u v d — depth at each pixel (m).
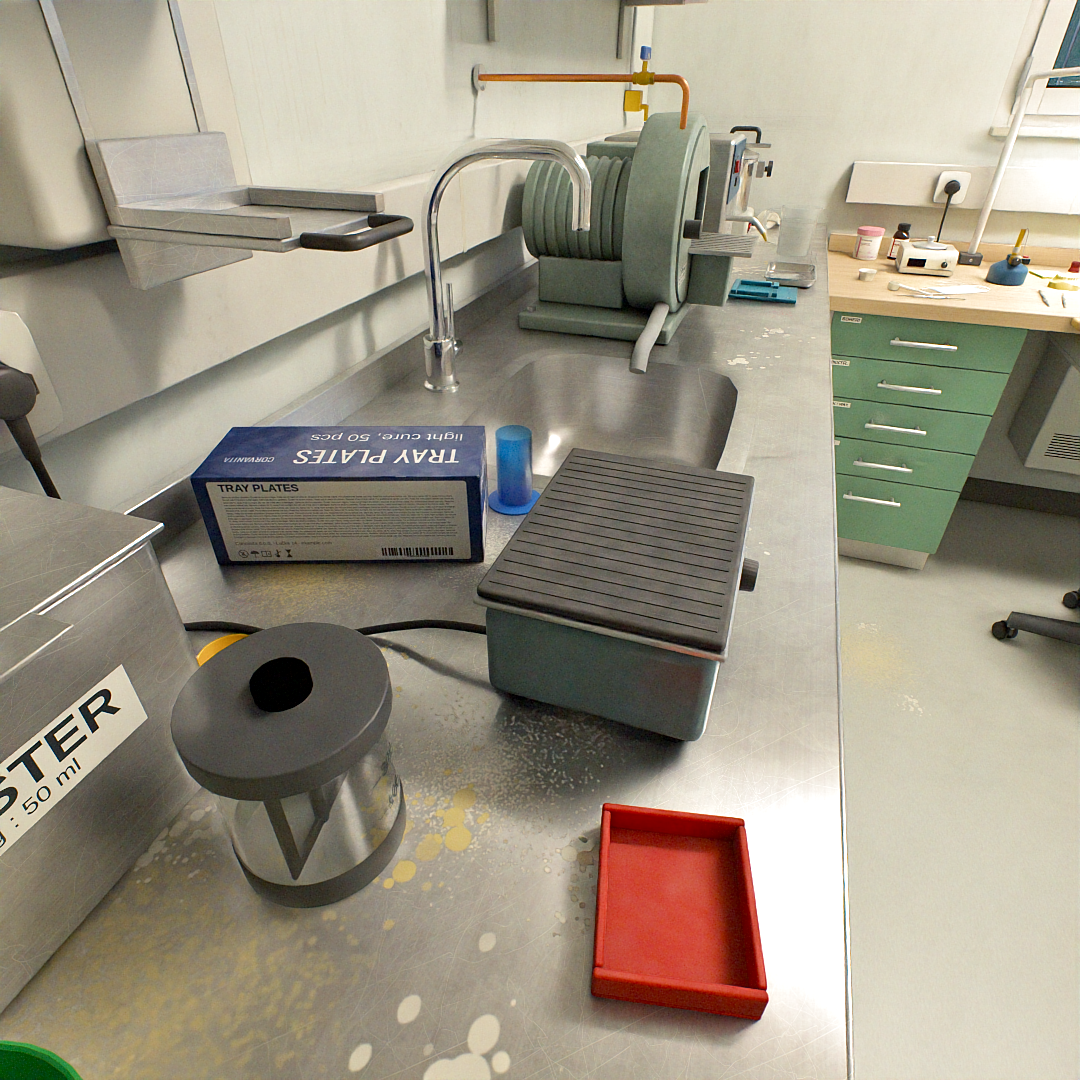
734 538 0.453
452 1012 0.314
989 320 1.622
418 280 1.011
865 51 1.901
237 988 0.321
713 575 0.420
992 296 1.710
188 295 0.568
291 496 0.563
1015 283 1.793
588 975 0.327
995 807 1.414
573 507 0.487
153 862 0.373
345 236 0.414
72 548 0.319
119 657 0.332
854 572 2.096
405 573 0.594
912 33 1.849
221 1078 0.292
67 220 0.422
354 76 0.785
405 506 0.571
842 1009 0.316
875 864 1.309
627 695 0.420
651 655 0.396
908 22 1.840
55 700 0.304
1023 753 1.530
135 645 0.340
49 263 0.467
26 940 0.313
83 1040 0.303
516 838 0.386
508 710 0.465
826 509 0.689
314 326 0.803
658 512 0.482
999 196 1.939
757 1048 0.303
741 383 0.974
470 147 0.768
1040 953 1.176
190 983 0.323
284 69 0.682
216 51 0.501
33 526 0.334
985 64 1.834
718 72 2.038
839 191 2.098
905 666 1.757
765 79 2.010
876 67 1.912
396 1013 0.313
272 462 0.573
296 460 0.576
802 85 1.988
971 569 2.113
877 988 1.129
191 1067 0.295
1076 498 2.344
